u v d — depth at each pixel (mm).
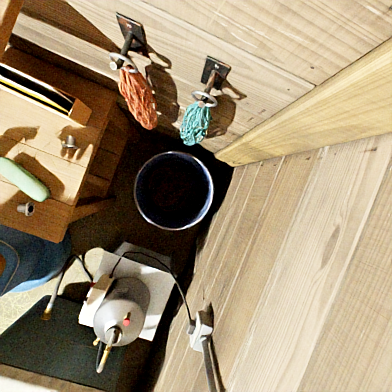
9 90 673
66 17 454
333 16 241
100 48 535
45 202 818
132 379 1771
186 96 625
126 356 1755
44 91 716
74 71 793
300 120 455
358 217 379
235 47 355
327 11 238
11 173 752
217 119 714
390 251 309
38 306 1369
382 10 216
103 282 1162
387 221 329
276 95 439
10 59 778
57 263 1513
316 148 568
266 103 486
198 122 567
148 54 474
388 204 337
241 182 1127
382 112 330
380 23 229
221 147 1087
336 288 371
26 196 809
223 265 923
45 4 436
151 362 1583
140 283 1257
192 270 1436
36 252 1382
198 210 1420
